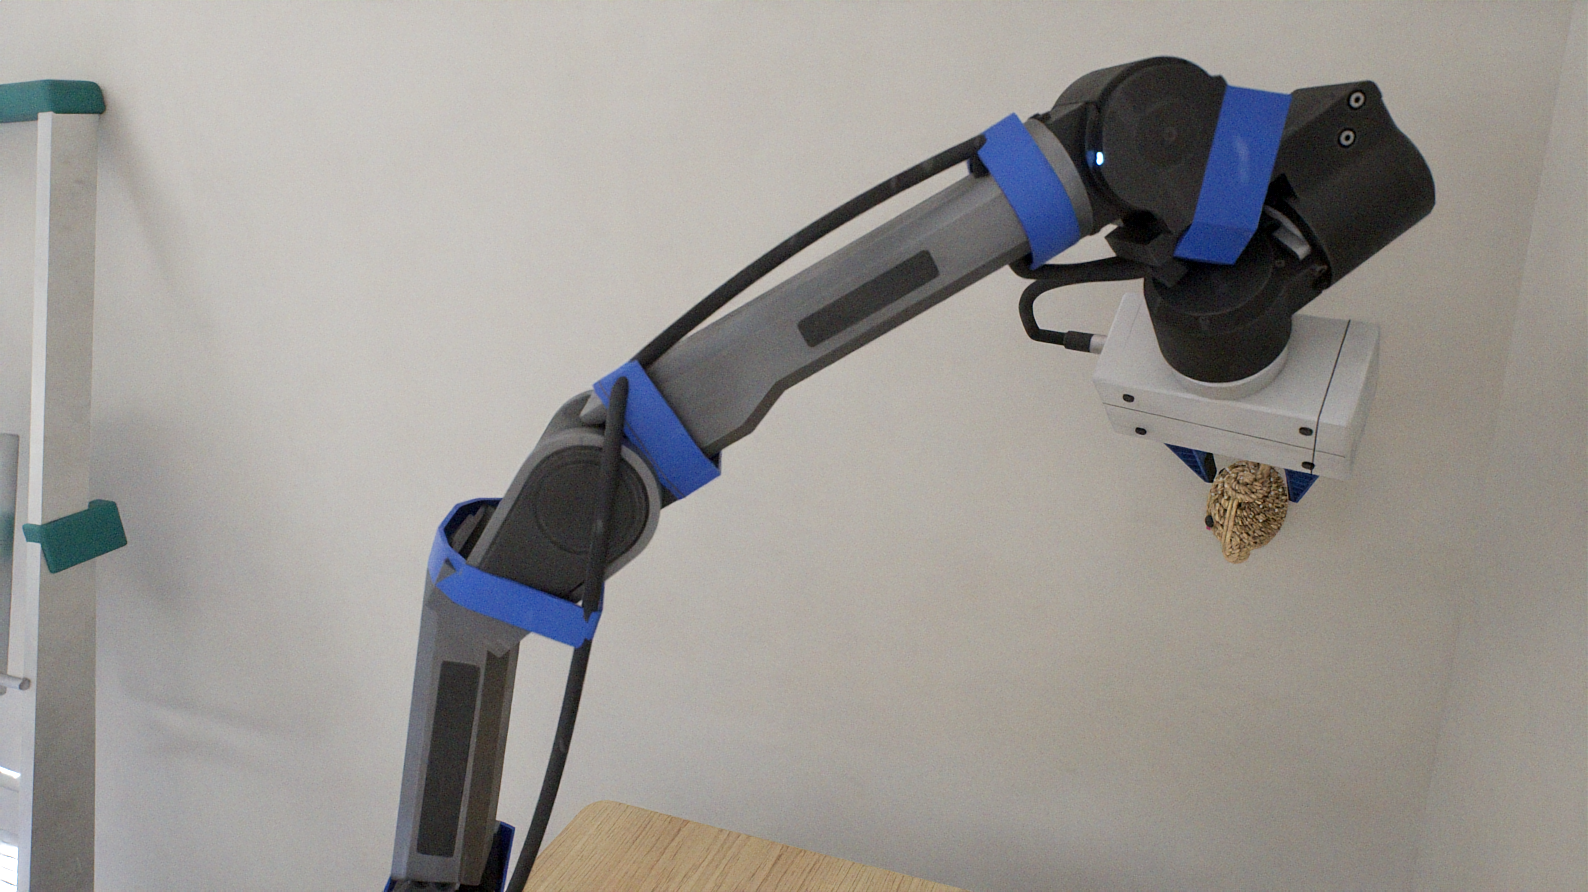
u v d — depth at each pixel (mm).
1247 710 680
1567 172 491
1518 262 543
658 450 399
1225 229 383
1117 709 719
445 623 422
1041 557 708
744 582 819
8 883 950
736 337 396
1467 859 558
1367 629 633
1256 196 378
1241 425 473
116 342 1055
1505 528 539
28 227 1056
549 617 400
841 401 734
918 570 751
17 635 1325
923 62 638
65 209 924
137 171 963
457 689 432
